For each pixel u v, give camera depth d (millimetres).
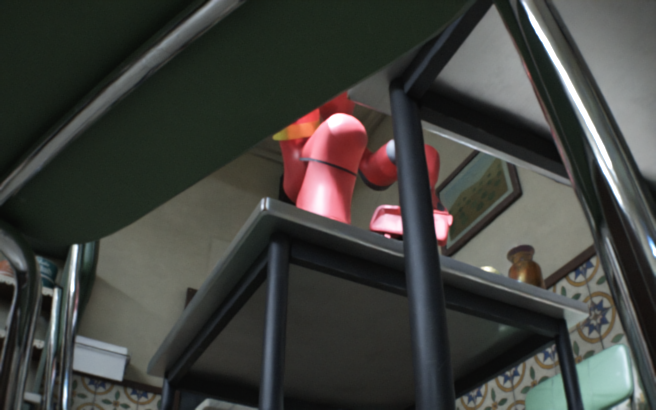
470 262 2417
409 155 611
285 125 342
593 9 607
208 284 1047
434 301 508
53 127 324
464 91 705
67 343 836
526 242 2139
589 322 1755
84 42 292
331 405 1494
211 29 290
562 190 2039
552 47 193
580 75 185
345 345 1223
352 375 1344
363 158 1667
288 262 898
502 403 1994
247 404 1396
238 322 1147
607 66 668
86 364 2472
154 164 366
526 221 2173
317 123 1382
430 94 699
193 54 302
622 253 150
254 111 333
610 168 162
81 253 927
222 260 1002
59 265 2784
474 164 2574
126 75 290
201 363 1299
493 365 1277
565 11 611
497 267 2251
